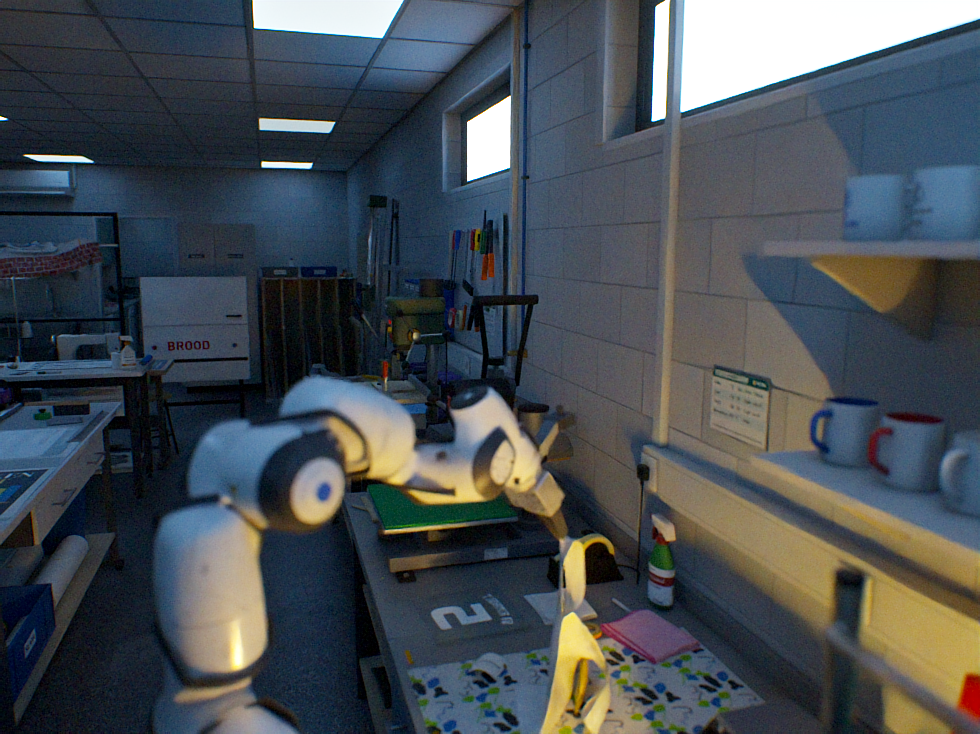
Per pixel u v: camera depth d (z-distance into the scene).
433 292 3.090
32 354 8.767
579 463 2.600
